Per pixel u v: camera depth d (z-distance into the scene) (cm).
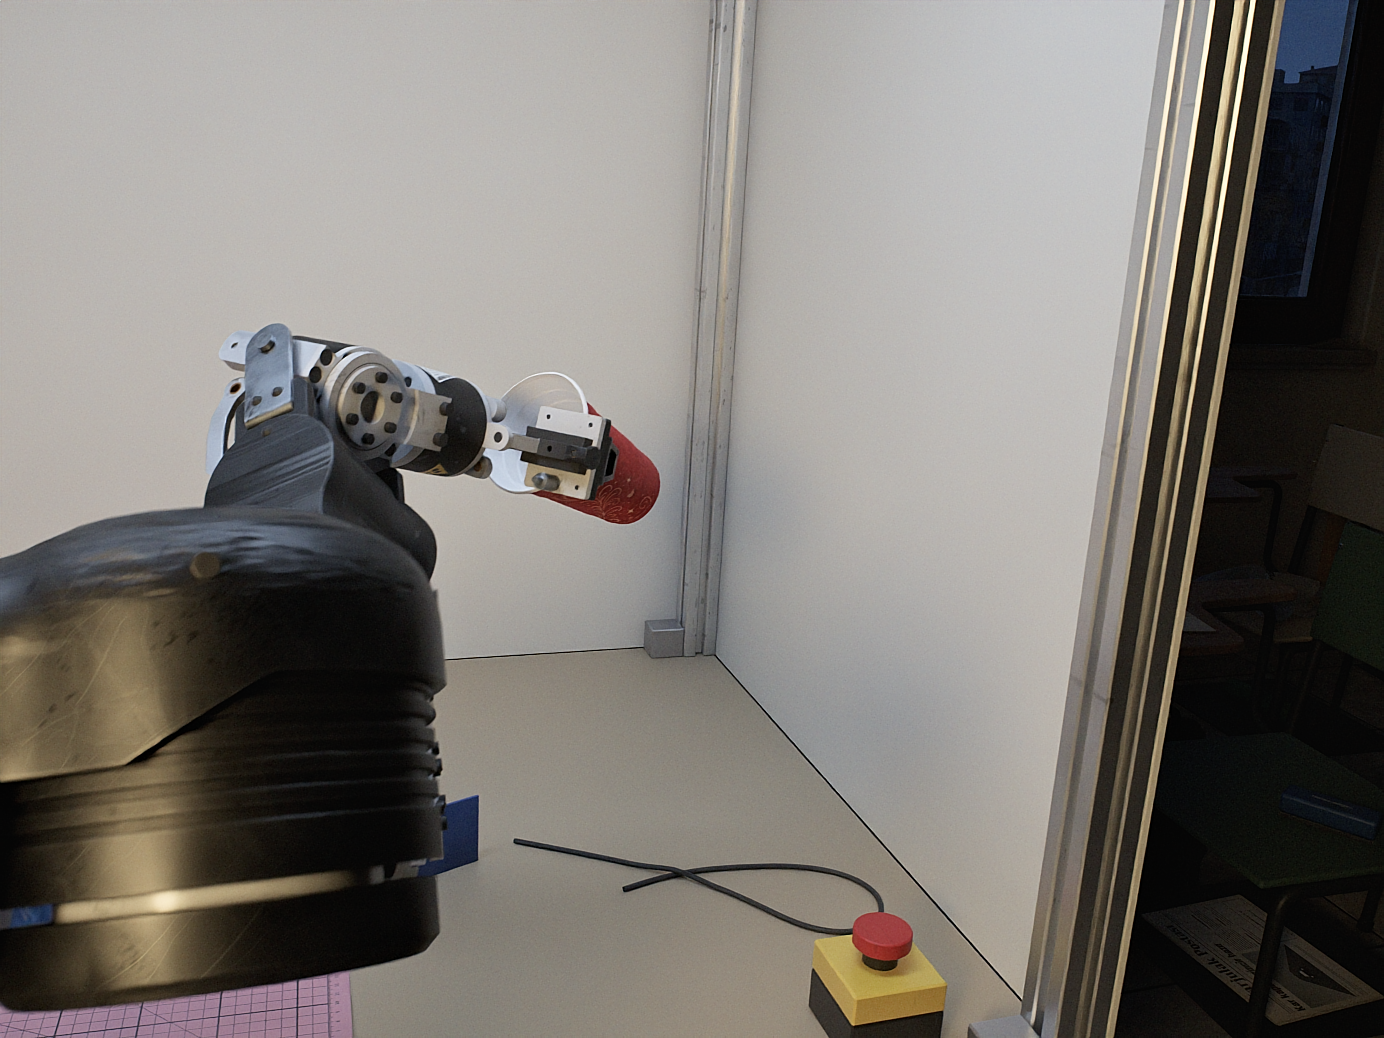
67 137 121.6
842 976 84.0
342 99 128.1
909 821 107.0
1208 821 182.0
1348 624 203.9
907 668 106.6
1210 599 203.7
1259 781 195.6
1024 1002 83.7
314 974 25.1
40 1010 24.5
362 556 27.6
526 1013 86.9
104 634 24.7
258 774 25.0
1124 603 72.8
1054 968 80.3
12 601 25.3
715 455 146.8
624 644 153.9
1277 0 65.5
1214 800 188.6
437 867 102.9
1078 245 82.3
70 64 120.0
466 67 130.9
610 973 91.7
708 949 95.2
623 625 153.2
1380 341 410.9
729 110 137.4
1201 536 409.1
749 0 134.0
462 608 146.4
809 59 122.0
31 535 130.1
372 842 26.2
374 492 57.0
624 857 107.3
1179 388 71.1
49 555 25.8
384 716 27.6
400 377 62.6
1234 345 400.3
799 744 129.4
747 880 104.9
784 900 102.3
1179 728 228.3
